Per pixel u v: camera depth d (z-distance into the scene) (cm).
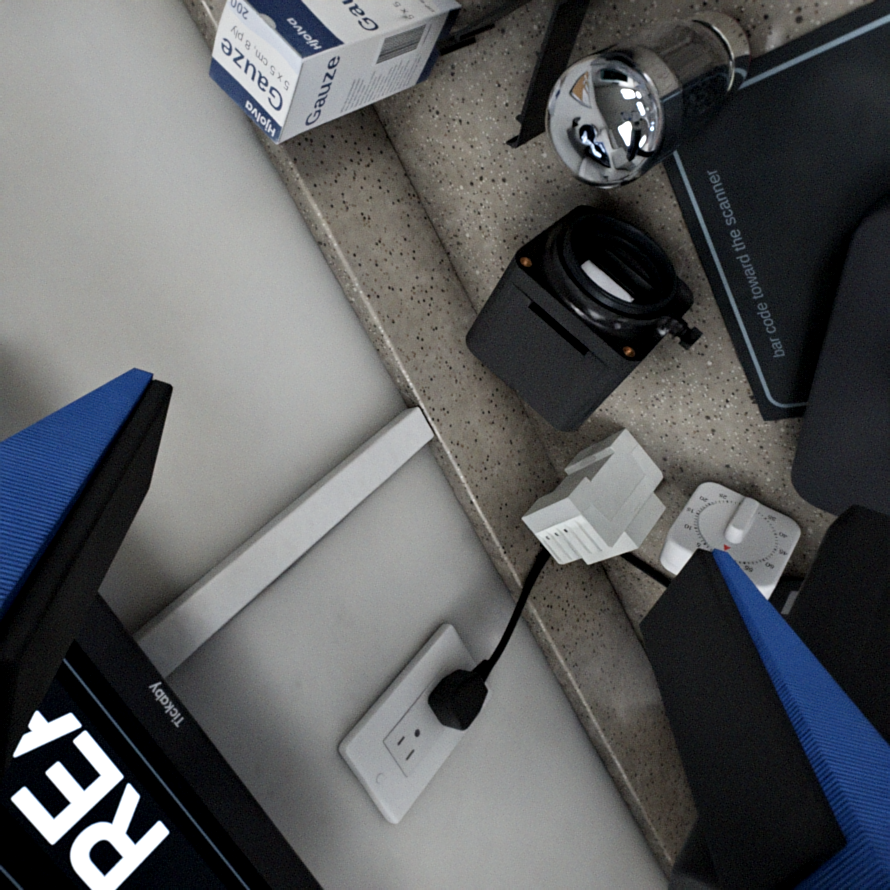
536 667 59.8
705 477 52.1
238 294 45.8
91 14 41.7
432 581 53.6
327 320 50.0
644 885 66.1
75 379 39.1
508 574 56.9
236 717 42.9
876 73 33.7
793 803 5.9
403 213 52.8
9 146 38.2
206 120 45.7
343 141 49.9
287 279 48.3
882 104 34.2
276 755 44.3
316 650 46.8
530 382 44.5
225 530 43.7
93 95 41.3
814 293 40.6
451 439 53.6
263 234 47.4
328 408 49.3
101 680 31.7
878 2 32.3
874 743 6.4
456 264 55.4
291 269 48.5
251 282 46.5
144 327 41.8
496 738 56.2
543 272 41.0
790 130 37.0
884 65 33.4
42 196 39.0
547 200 47.8
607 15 39.5
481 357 45.8
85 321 39.7
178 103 44.6
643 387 51.1
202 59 45.9
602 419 55.0
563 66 42.0
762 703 6.5
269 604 45.0
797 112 36.4
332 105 41.5
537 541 58.5
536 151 46.4
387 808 47.9
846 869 5.5
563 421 44.7
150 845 32.2
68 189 39.9
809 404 40.6
